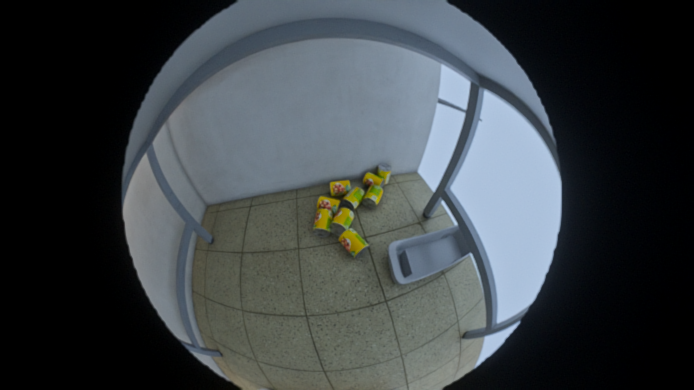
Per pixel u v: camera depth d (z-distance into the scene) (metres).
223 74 0.263
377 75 0.452
